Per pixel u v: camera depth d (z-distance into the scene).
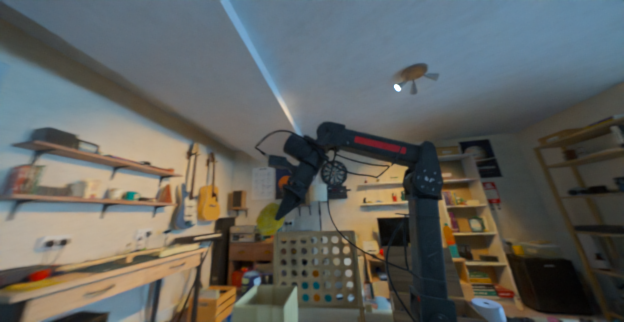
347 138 0.500
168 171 2.127
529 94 1.974
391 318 0.606
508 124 2.670
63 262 1.422
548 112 2.371
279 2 1.034
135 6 0.940
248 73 1.407
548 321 0.555
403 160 0.465
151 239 2.080
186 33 1.087
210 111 1.887
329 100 1.943
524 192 2.724
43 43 1.435
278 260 0.629
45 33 1.378
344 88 1.766
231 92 1.613
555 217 2.519
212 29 1.070
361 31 1.218
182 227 2.312
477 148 3.011
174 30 1.067
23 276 1.037
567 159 2.103
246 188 3.654
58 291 0.994
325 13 1.100
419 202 0.428
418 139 3.102
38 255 1.311
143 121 2.125
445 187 2.925
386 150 0.474
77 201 1.427
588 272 1.956
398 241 2.608
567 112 2.273
